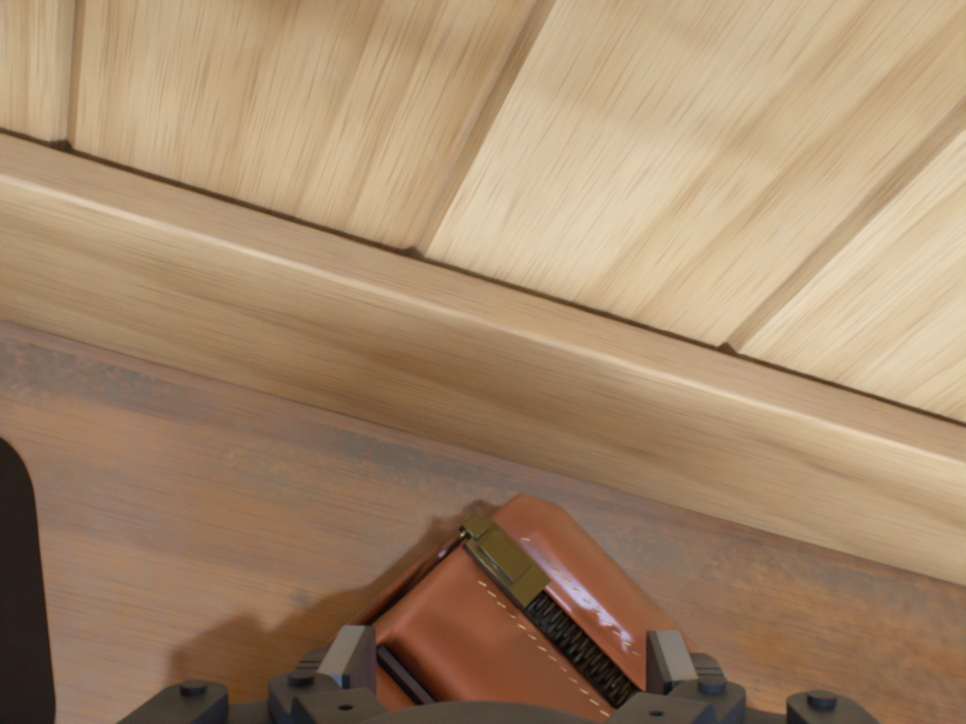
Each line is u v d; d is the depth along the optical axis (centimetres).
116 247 41.0
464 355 43.8
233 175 40.2
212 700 21.5
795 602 51.2
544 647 33.9
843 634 51.2
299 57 35.3
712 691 21.8
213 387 47.6
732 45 32.8
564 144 36.9
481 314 42.0
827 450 46.0
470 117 36.7
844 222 38.8
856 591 52.4
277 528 45.6
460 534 34.4
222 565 44.3
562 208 39.4
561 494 50.1
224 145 39.0
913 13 31.2
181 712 20.9
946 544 51.1
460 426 48.2
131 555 43.4
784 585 51.4
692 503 51.0
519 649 33.5
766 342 44.1
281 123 37.8
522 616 34.2
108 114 38.5
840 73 33.2
